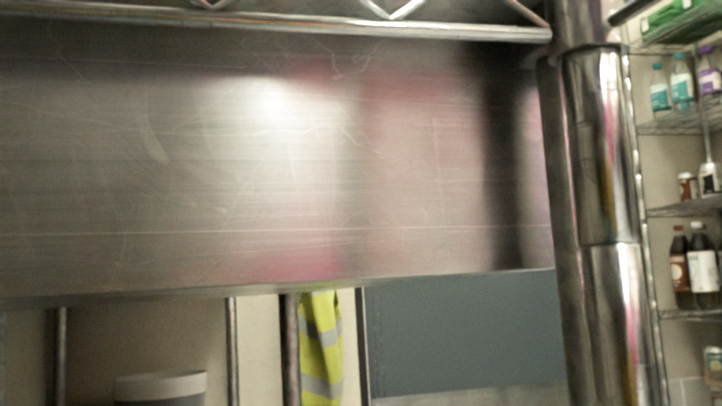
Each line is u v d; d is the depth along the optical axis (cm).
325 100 46.7
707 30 287.1
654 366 27.9
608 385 27.7
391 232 46.6
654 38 281.9
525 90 50.9
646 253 286.9
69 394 225.7
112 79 43.1
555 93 45.1
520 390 283.8
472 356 280.5
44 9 24.3
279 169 45.1
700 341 292.1
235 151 44.5
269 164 45.0
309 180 45.6
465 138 49.1
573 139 29.4
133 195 42.5
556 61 30.8
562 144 44.6
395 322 273.9
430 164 48.1
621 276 27.8
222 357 239.8
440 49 49.5
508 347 285.2
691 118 285.8
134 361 232.2
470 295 284.0
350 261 45.5
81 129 42.2
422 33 28.1
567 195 44.2
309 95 46.4
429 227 47.4
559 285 44.7
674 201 298.8
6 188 40.7
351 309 254.4
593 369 28.4
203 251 43.1
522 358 286.2
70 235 41.2
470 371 279.3
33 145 41.4
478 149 49.2
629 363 27.4
